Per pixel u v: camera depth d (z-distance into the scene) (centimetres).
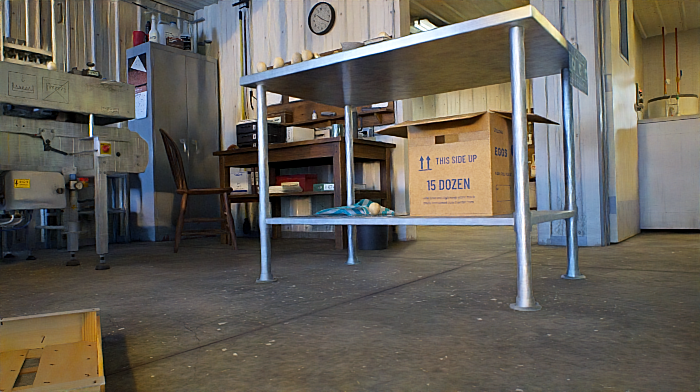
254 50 489.3
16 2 405.4
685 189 386.5
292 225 461.1
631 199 359.3
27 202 247.6
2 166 247.2
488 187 166.2
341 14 426.0
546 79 327.1
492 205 165.7
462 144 171.5
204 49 534.6
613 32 324.3
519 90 144.8
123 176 447.8
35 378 95.5
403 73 196.0
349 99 243.5
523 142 144.6
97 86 271.1
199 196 491.2
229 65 511.2
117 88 280.2
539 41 160.1
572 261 194.5
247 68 494.9
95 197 265.3
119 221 470.2
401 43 162.5
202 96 497.6
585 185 311.8
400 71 192.7
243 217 500.9
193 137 487.5
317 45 441.5
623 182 336.6
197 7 533.3
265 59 480.4
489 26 145.3
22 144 257.4
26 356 111.0
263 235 207.6
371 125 404.5
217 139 511.2
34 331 116.9
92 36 453.7
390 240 385.5
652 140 399.2
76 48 442.5
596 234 308.4
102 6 462.9
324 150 345.2
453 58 176.8
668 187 393.1
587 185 311.1
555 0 323.6
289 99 454.8
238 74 503.2
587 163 311.0
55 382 92.9
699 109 640.8
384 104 396.5
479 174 168.0
